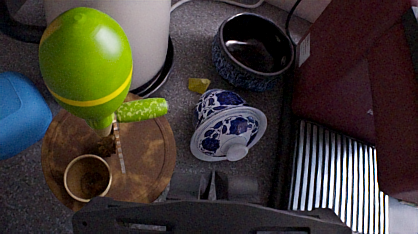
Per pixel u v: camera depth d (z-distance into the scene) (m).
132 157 0.221
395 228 0.355
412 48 0.185
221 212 0.129
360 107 0.323
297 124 0.363
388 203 0.351
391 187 0.168
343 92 0.308
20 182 0.283
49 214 0.279
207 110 0.309
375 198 0.347
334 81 0.299
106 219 0.131
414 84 0.174
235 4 0.496
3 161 0.287
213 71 0.420
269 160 0.381
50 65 0.078
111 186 0.207
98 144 0.206
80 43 0.076
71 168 0.190
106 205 0.144
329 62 0.308
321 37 0.350
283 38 0.400
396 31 0.205
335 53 0.300
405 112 0.172
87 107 0.093
